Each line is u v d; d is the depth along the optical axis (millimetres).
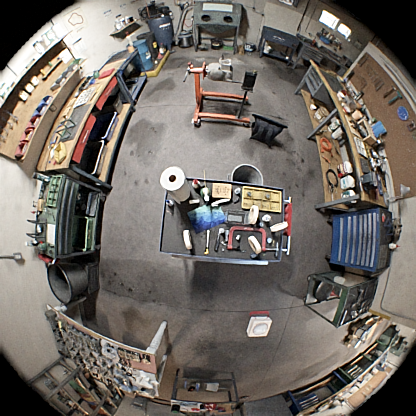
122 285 1675
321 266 1705
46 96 579
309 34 1112
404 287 417
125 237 1746
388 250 798
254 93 2013
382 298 708
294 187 1826
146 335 1590
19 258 639
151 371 838
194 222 971
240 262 958
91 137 1571
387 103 500
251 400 1344
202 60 2139
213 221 972
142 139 1895
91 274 1522
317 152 1897
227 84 2032
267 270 1708
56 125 962
